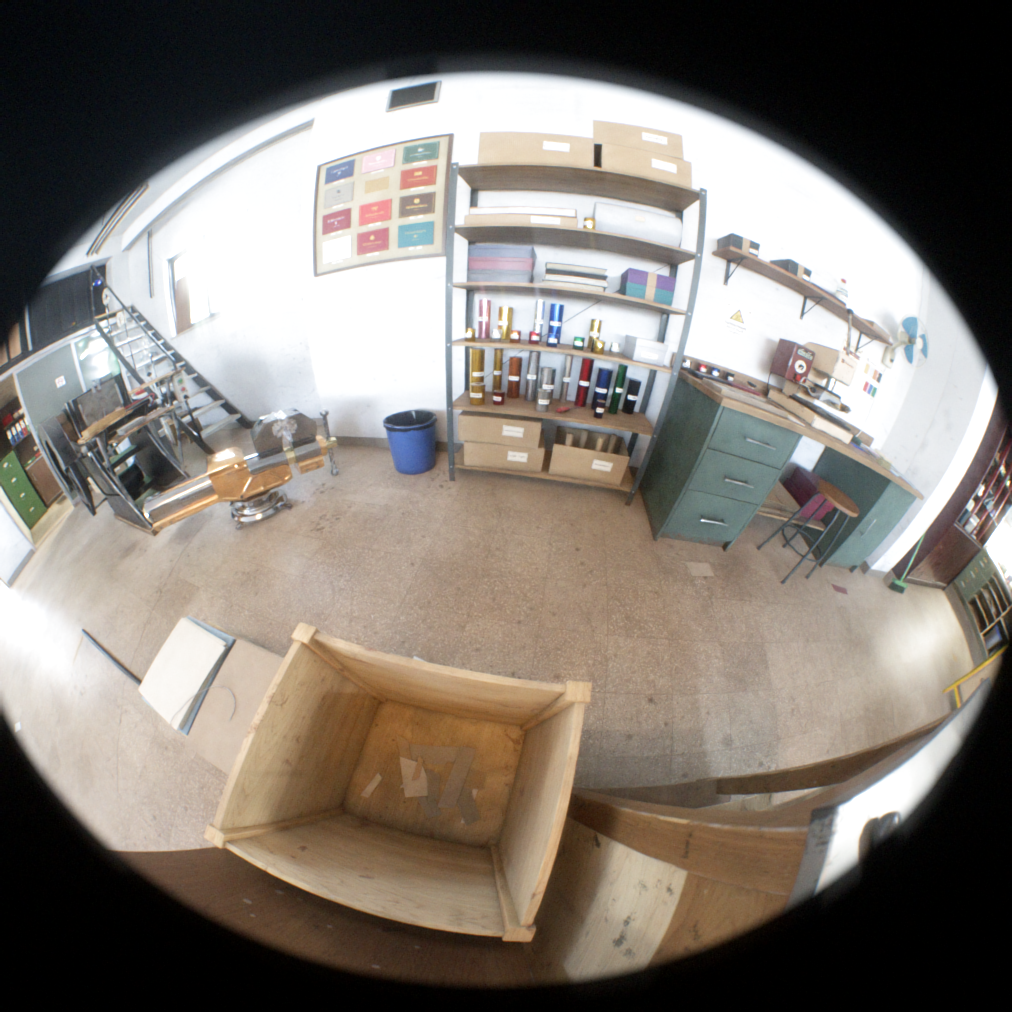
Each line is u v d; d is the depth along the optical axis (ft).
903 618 2.865
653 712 2.657
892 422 2.906
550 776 1.129
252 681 2.009
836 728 1.821
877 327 1.509
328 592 3.779
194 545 4.217
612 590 3.994
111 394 2.914
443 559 4.336
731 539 4.365
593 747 2.406
